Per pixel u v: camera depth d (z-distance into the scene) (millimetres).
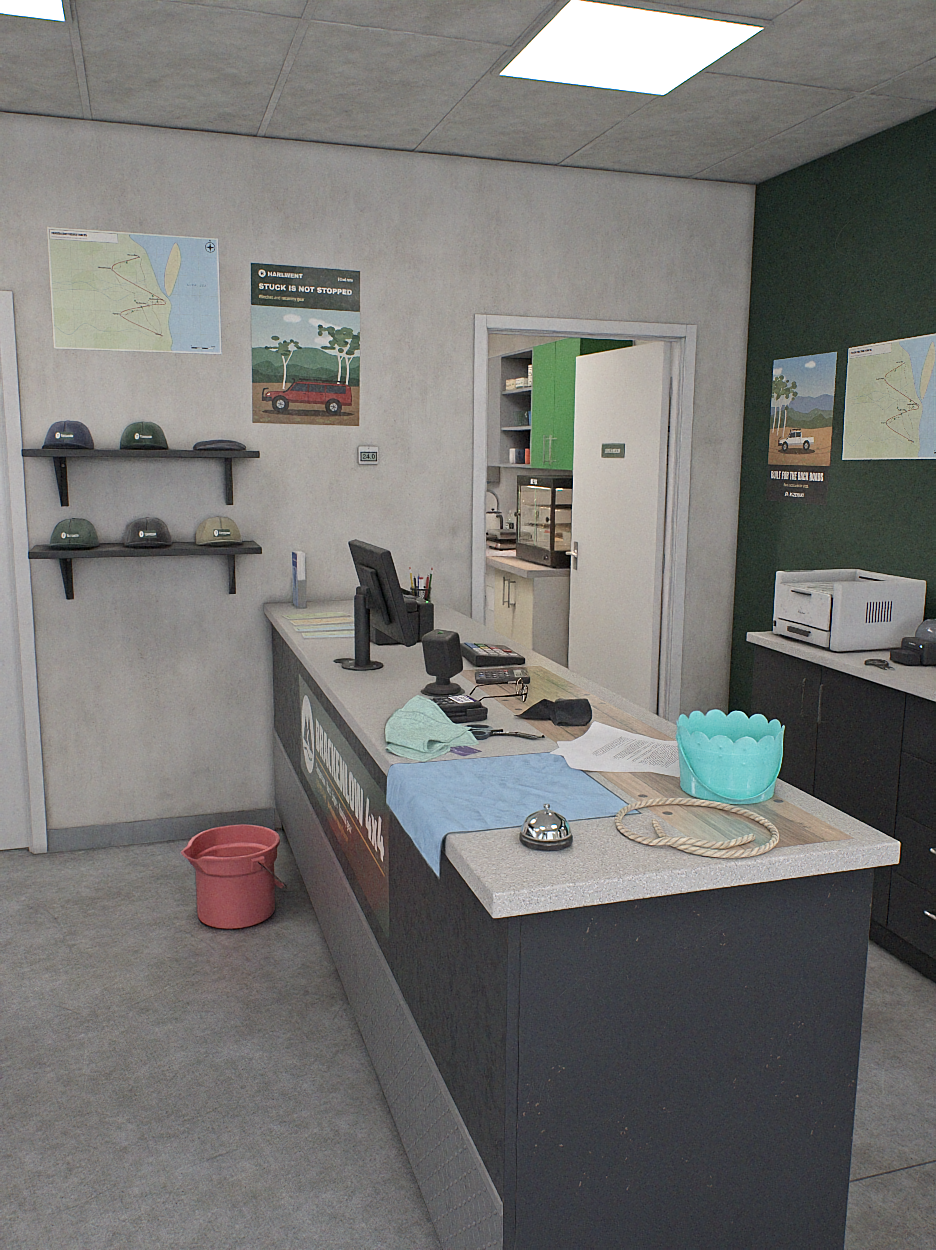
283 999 2938
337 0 2643
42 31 2857
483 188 4080
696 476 4572
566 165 4162
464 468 4244
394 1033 2218
